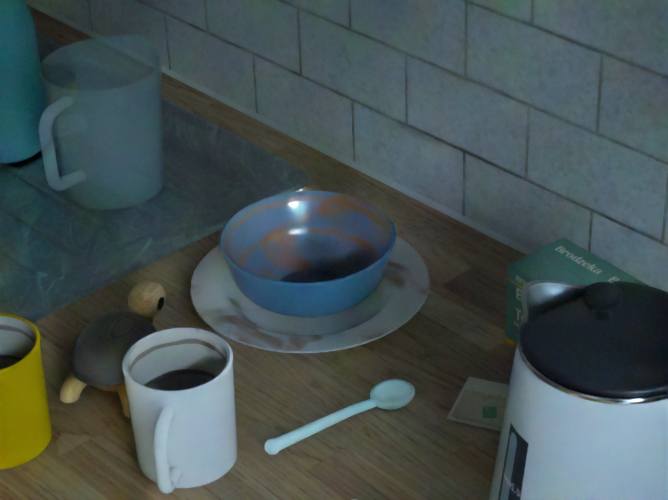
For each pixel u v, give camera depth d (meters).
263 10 1.605
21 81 1.585
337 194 1.417
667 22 1.223
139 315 1.294
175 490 1.192
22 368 1.177
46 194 1.575
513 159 1.415
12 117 1.594
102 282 1.426
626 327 0.968
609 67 1.286
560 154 1.368
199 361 1.216
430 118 1.478
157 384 1.221
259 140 1.646
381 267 1.332
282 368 1.315
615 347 0.952
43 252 1.485
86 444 1.241
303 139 1.639
